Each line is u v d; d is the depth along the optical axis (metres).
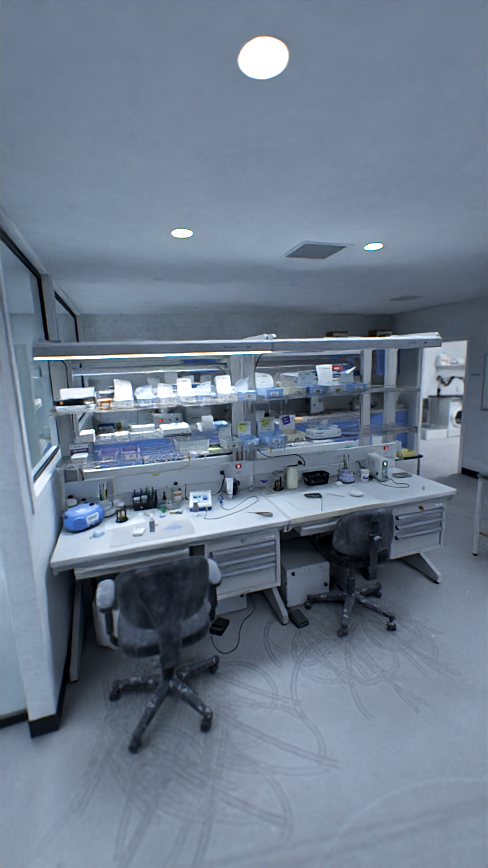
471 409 5.565
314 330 6.574
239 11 0.838
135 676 2.244
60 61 0.956
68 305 4.397
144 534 2.248
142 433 3.198
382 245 2.617
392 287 4.235
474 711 1.945
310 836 1.460
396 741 1.808
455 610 2.718
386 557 2.520
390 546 2.758
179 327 5.843
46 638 1.876
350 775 1.668
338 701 2.031
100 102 1.109
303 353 3.437
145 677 2.073
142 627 1.687
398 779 1.645
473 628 2.534
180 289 3.905
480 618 2.627
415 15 0.863
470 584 3.019
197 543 2.251
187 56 0.955
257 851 1.421
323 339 2.509
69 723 1.962
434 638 2.457
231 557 2.367
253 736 1.858
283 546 3.091
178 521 2.417
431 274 3.631
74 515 2.292
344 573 3.239
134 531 2.243
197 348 2.241
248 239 2.395
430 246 2.697
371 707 1.989
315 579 2.831
